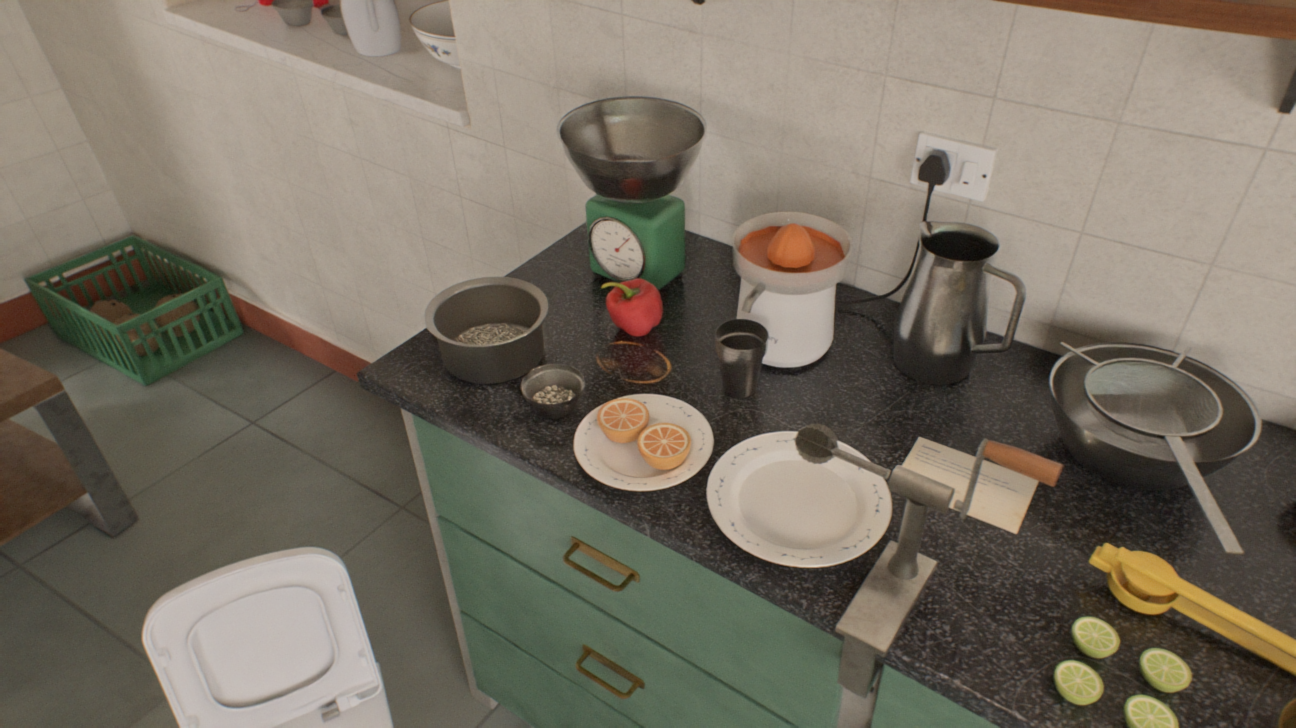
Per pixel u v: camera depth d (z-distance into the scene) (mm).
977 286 1203
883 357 1346
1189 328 1233
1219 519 984
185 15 2159
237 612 1412
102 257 2937
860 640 964
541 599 1432
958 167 1278
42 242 2793
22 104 2641
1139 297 1247
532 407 1262
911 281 1248
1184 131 1116
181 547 2194
